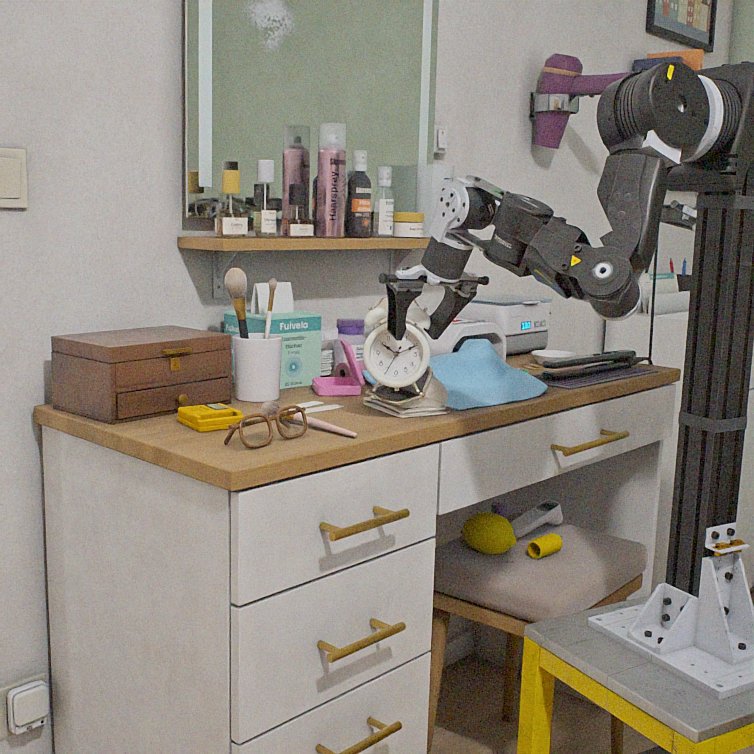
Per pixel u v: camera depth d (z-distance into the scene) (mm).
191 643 1149
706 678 1171
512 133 2120
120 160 1407
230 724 1117
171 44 1443
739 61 2870
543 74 2097
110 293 1426
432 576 1343
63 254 1361
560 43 2211
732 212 1164
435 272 1194
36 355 1351
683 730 1084
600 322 2528
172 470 1119
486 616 1576
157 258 1479
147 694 1234
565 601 1489
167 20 1432
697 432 1235
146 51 1413
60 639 1387
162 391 1292
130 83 1401
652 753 1414
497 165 2095
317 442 1178
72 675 1373
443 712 1996
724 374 1201
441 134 1898
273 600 1117
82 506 1297
